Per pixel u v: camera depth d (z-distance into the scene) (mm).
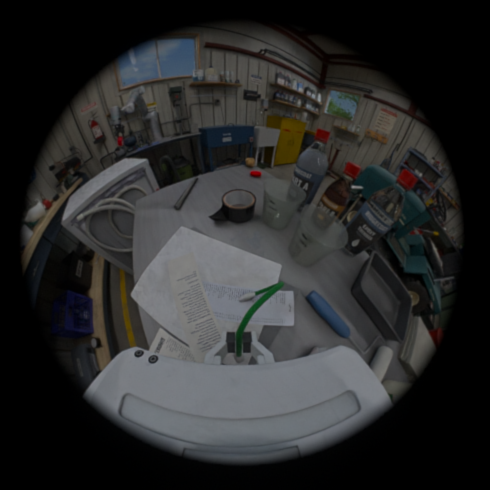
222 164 2001
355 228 218
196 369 56
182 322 176
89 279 683
